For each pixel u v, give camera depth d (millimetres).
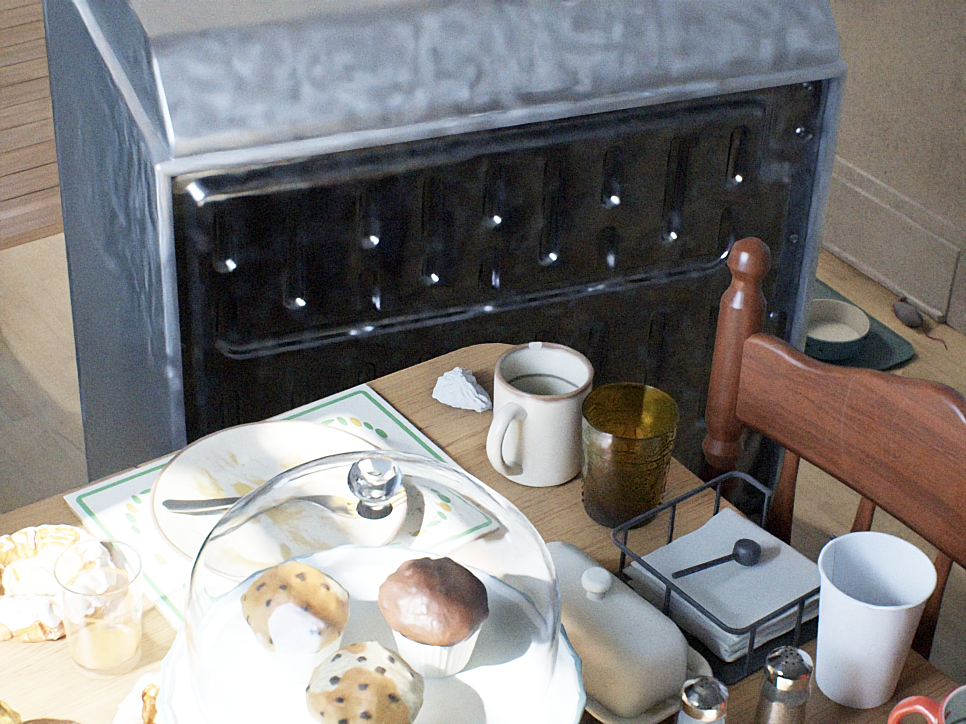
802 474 2926
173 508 1583
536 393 1697
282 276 1959
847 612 1403
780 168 2136
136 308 2074
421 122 1913
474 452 1700
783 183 2135
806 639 1515
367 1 1929
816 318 3260
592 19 1972
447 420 1738
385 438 1703
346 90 1881
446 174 1965
